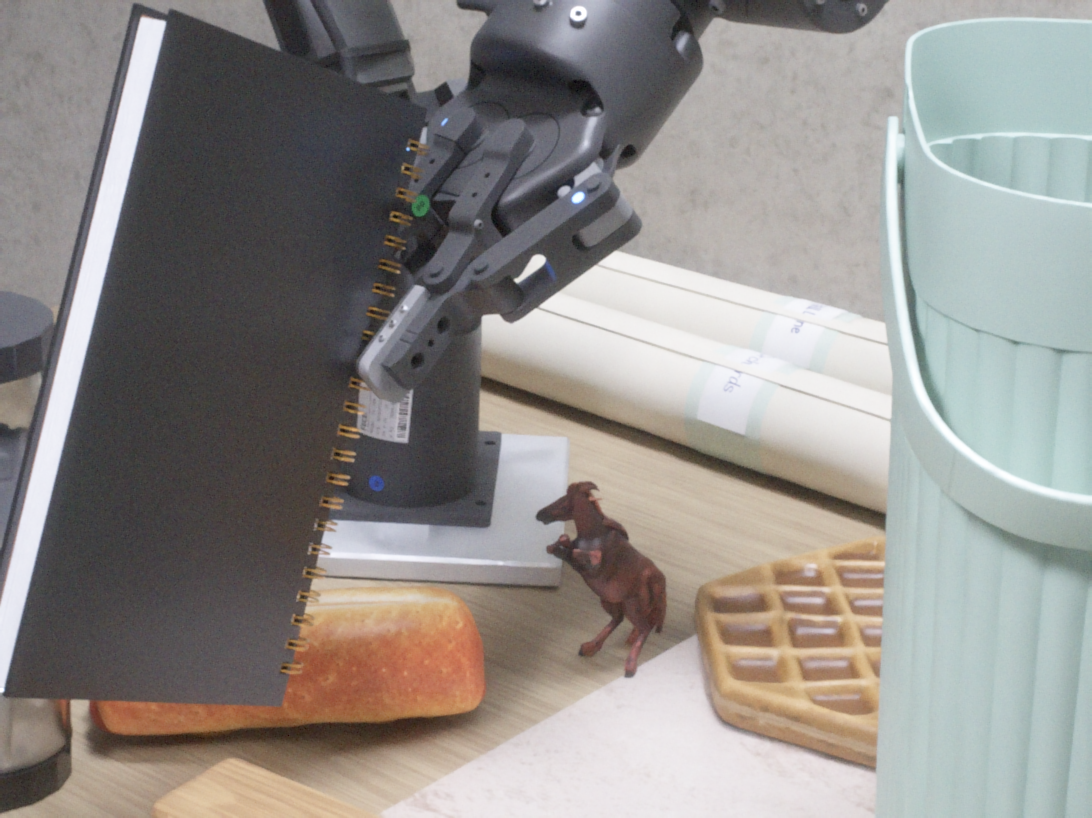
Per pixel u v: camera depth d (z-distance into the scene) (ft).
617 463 4.147
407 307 2.996
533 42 3.048
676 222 5.046
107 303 2.615
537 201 3.037
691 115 4.954
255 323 2.818
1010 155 2.781
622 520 3.946
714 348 4.152
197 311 2.733
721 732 3.332
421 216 3.093
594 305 4.323
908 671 2.466
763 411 4.031
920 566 2.390
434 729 3.329
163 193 2.650
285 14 3.757
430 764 3.247
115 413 2.659
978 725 2.381
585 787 3.192
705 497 4.036
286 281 2.848
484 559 3.709
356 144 2.901
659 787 3.198
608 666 3.506
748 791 3.197
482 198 3.016
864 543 3.736
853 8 3.045
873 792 3.206
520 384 4.364
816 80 4.755
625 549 3.427
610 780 3.209
